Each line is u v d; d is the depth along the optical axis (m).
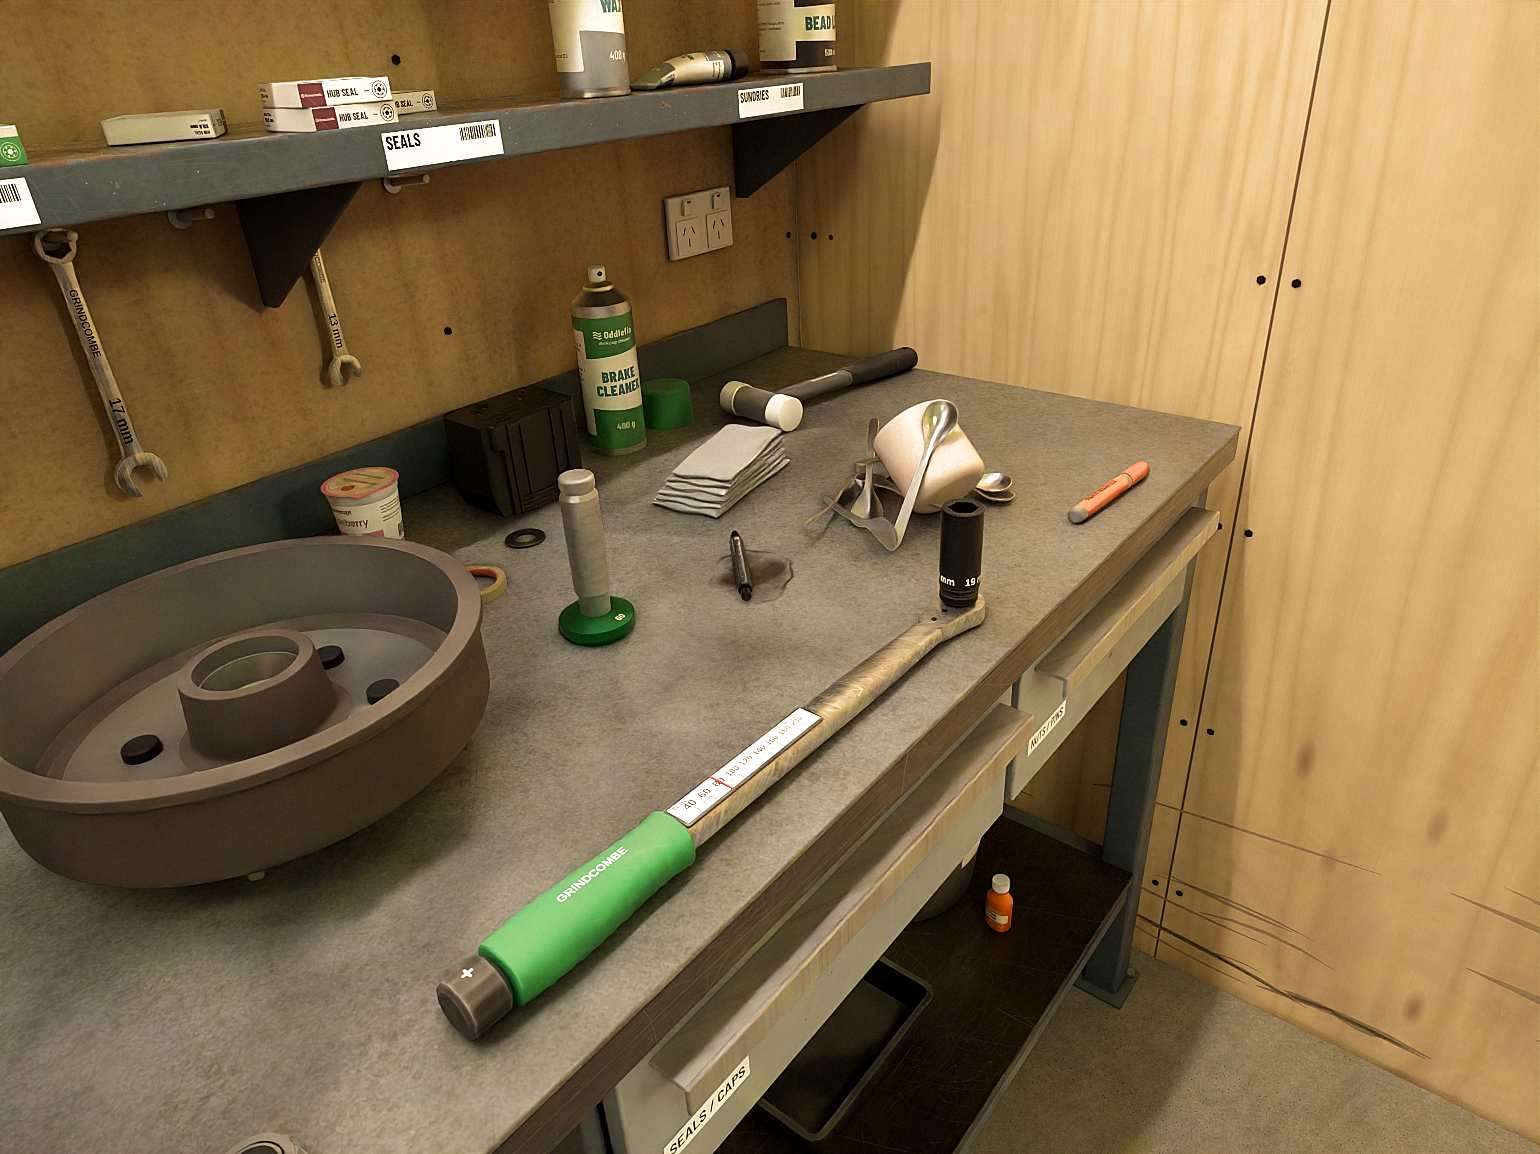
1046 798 1.595
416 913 0.554
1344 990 1.389
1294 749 1.295
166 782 0.486
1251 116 1.046
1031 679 0.847
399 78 0.952
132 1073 0.474
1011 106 1.199
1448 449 1.052
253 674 0.639
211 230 0.859
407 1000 0.504
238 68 0.843
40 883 0.587
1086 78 1.134
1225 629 1.290
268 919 0.555
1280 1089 1.381
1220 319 1.145
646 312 1.277
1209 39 1.043
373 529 0.926
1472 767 1.164
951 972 1.270
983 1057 1.164
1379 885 1.295
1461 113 0.937
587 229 1.171
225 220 0.866
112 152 0.647
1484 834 1.185
